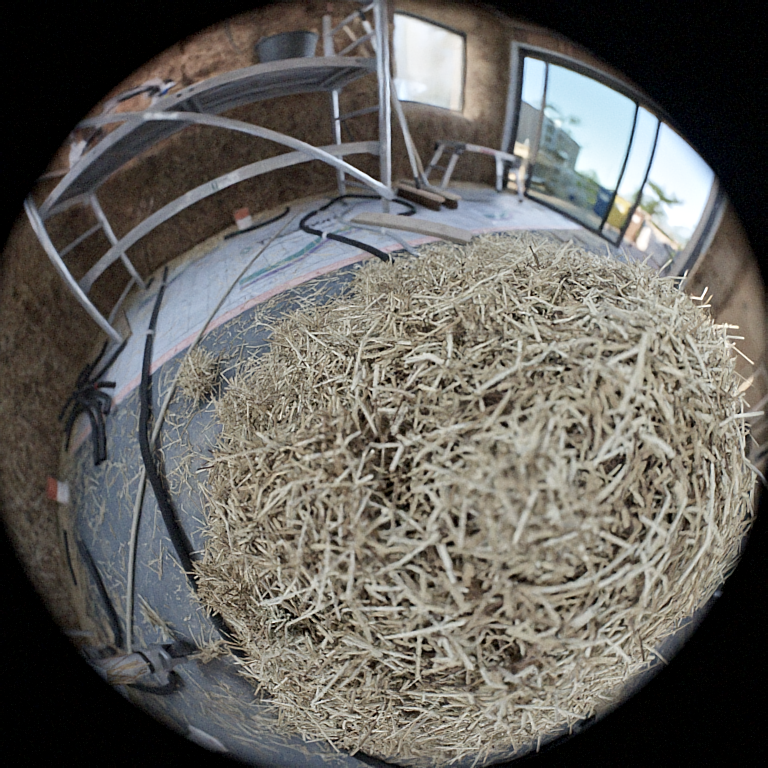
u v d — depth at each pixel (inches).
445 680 3.72
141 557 10.38
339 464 9.17
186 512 13.90
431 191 46.55
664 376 3.85
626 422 4.52
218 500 10.42
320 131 35.11
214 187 21.60
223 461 11.94
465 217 42.36
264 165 23.31
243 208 42.71
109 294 31.79
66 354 17.43
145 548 11.09
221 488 9.83
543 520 5.36
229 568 10.97
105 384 20.05
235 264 34.07
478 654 3.51
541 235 41.50
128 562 9.43
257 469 11.25
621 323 5.57
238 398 16.84
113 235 20.89
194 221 37.89
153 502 13.87
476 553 5.89
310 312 24.91
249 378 20.83
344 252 32.25
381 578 7.14
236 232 41.47
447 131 45.04
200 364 19.97
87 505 11.05
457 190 60.15
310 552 8.25
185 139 17.18
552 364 7.35
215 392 20.14
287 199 49.52
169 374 21.74
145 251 33.80
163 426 18.16
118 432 17.47
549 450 5.33
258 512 9.08
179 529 13.02
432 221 36.94
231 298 28.14
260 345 22.94
